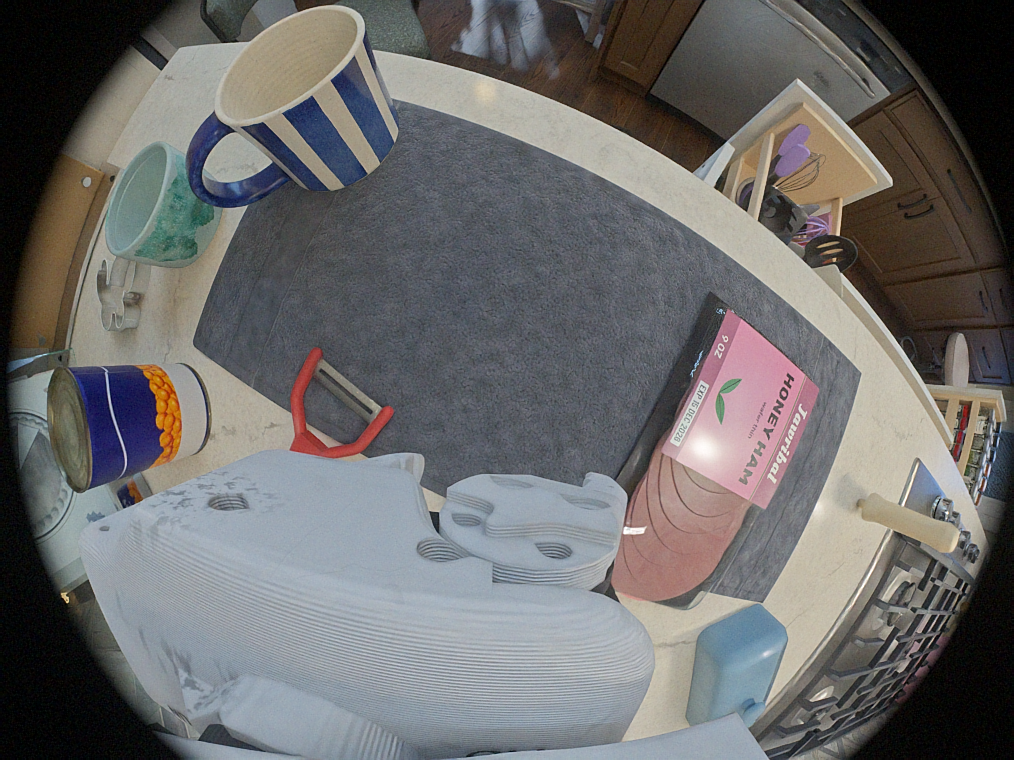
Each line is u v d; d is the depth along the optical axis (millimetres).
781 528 217
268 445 197
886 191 661
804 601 231
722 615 223
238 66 101
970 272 534
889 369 224
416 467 106
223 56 172
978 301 570
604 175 200
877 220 793
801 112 300
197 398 180
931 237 621
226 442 195
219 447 195
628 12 661
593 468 205
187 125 176
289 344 191
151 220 119
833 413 215
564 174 195
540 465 203
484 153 192
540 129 197
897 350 455
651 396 205
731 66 675
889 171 587
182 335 189
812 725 200
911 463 235
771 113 350
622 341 202
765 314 207
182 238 150
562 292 199
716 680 184
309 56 131
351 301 192
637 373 203
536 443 202
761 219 380
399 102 186
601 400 203
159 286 185
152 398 138
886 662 213
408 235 192
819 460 216
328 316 192
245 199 162
